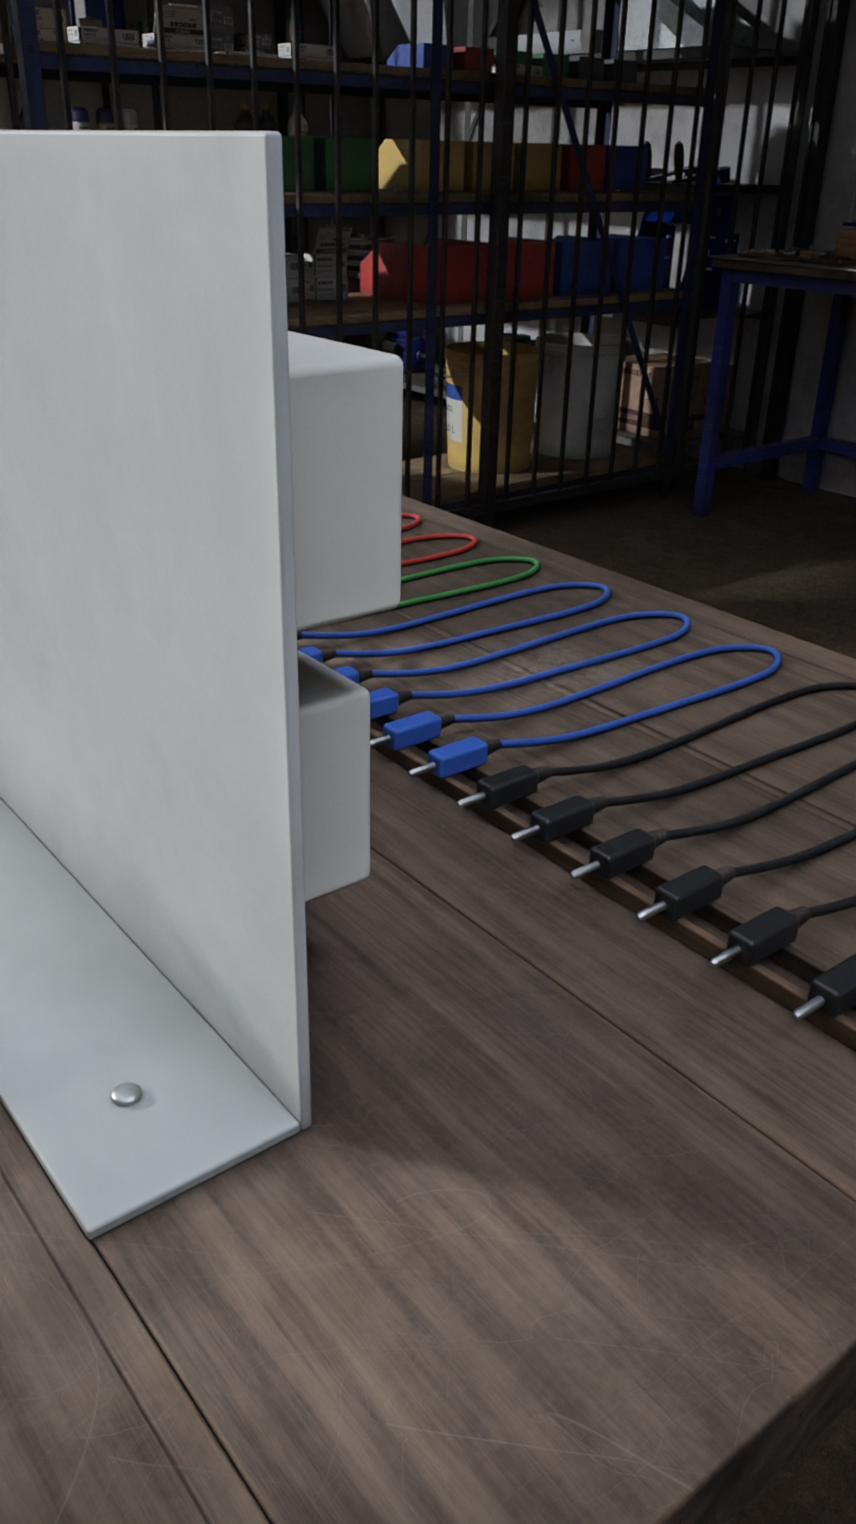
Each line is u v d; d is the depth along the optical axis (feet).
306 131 16.445
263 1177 1.091
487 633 2.316
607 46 12.307
